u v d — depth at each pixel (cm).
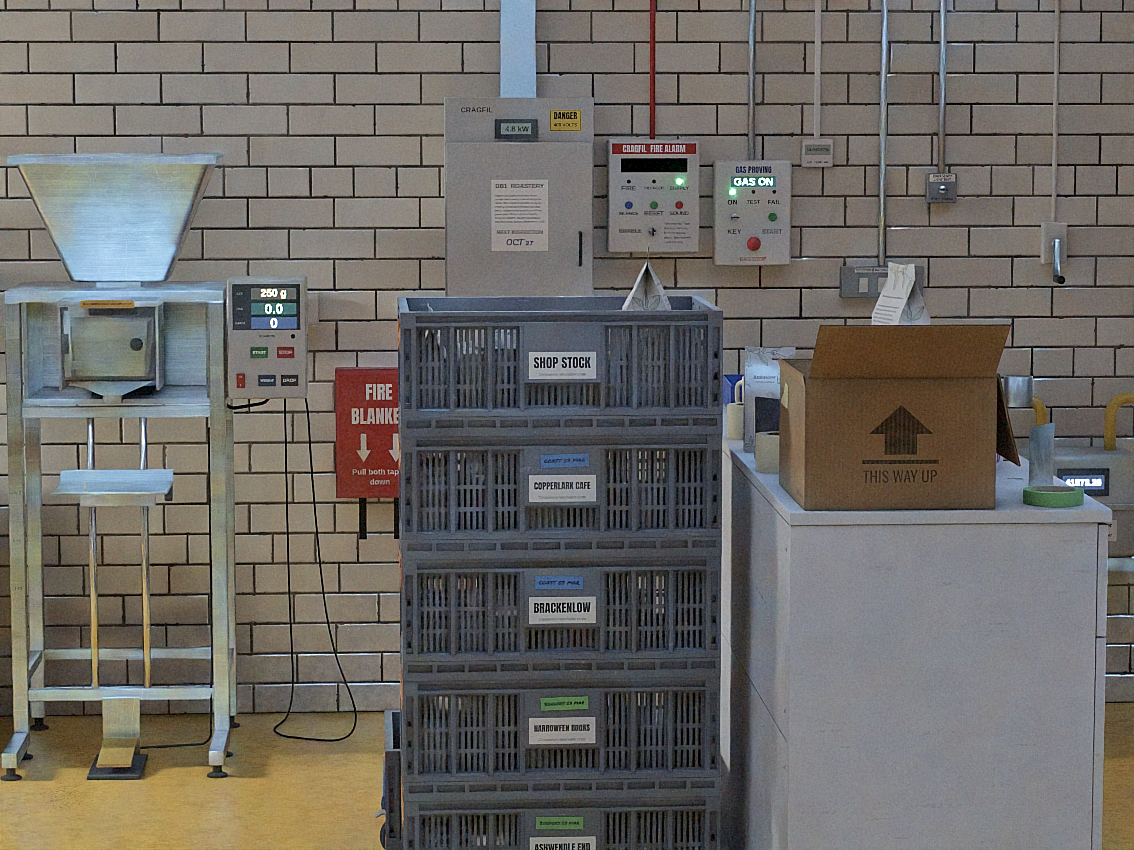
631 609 553.8
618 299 583.7
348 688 811.5
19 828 722.3
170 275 804.1
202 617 851.0
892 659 503.6
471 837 575.8
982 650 504.3
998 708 505.6
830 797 505.7
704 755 558.9
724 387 669.5
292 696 849.9
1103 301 855.5
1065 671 505.6
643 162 835.7
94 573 792.5
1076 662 505.5
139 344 764.5
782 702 512.3
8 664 849.3
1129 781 770.8
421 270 843.2
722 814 610.6
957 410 500.3
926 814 507.0
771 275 849.1
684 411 548.8
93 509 790.5
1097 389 858.4
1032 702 505.9
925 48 844.2
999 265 852.6
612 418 548.0
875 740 505.0
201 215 837.8
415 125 838.4
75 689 795.7
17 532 789.0
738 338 850.6
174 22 831.2
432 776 554.1
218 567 793.2
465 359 547.8
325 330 843.6
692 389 549.9
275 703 855.0
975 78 846.0
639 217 837.5
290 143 836.9
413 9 834.6
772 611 525.3
